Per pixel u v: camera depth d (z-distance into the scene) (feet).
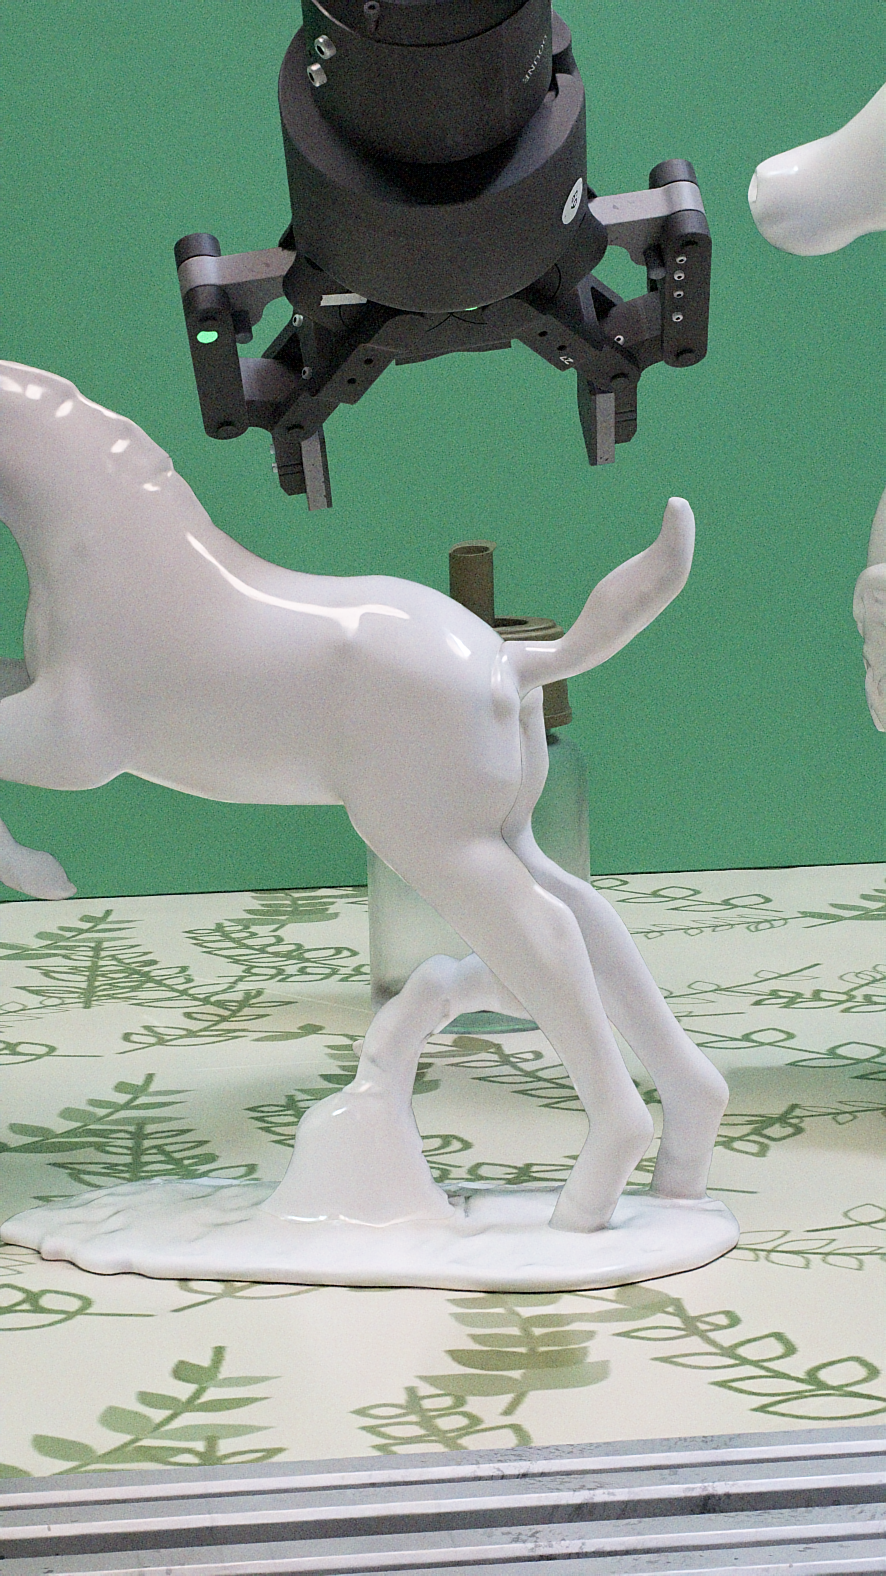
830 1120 3.561
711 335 4.884
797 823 4.977
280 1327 2.926
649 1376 2.776
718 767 4.956
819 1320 2.908
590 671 4.920
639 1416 2.682
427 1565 2.108
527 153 3.154
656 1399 2.721
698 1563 2.080
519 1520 2.197
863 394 4.917
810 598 4.942
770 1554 2.091
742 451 4.907
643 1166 3.403
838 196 3.599
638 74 4.831
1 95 4.741
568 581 4.902
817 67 4.857
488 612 4.009
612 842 4.952
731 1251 3.111
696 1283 3.019
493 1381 2.774
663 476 4.899
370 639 3.101
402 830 3.096
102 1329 2.933
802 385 4.906
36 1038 4.024
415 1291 3.017
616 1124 3.071
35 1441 2.661
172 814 4.879
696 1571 2.069
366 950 4.476
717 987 4.203
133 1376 2.809
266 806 4.892
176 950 4.507
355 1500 2.198
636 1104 3.076
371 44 3.014
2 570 4.815
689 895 4.793
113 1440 2.659
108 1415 2.716
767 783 4.966
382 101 3.070
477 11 3.000
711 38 4.836
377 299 3.257
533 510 4.885
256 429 4.830
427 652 3.088
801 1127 3.536
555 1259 3.029
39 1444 2.654
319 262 3.274
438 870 3.092
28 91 4.744
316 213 3.213
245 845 4.895
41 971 4.398
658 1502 2.205
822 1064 3.801
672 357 3.507
